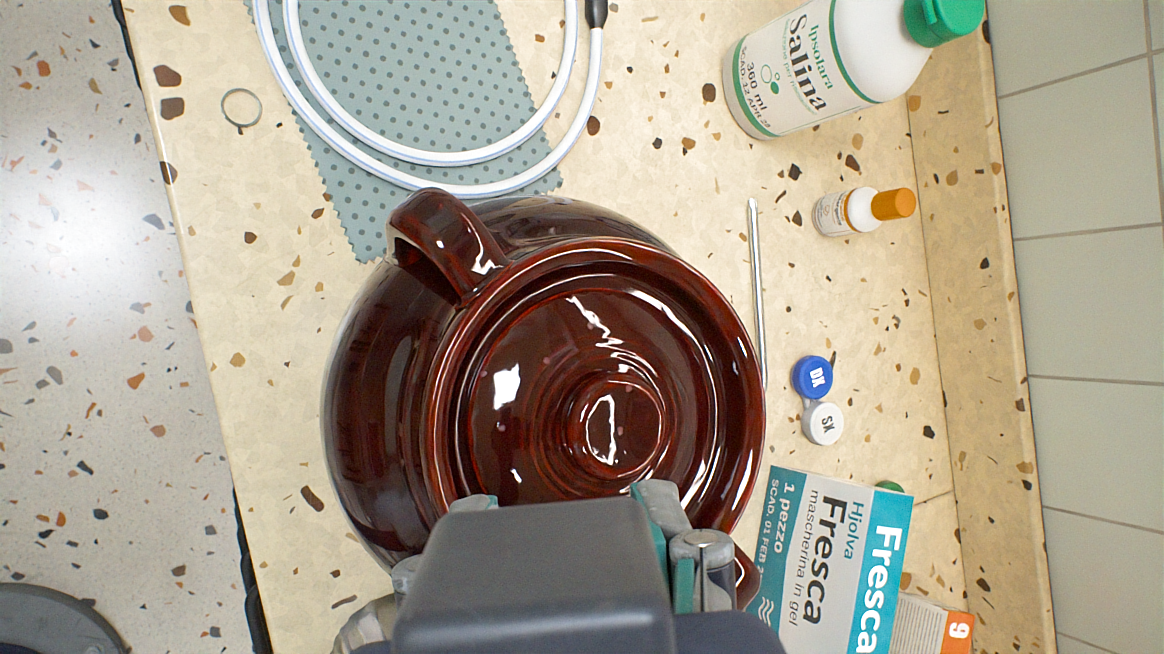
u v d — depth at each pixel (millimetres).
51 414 1136
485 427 309
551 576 94
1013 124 548
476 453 310
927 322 633
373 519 330
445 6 462
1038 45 521
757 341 559
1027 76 532
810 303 583
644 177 522
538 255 305
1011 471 597
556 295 323
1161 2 453
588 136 504
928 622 594
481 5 471
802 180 575
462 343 295
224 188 418
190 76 409
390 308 326
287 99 429
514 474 312
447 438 298
